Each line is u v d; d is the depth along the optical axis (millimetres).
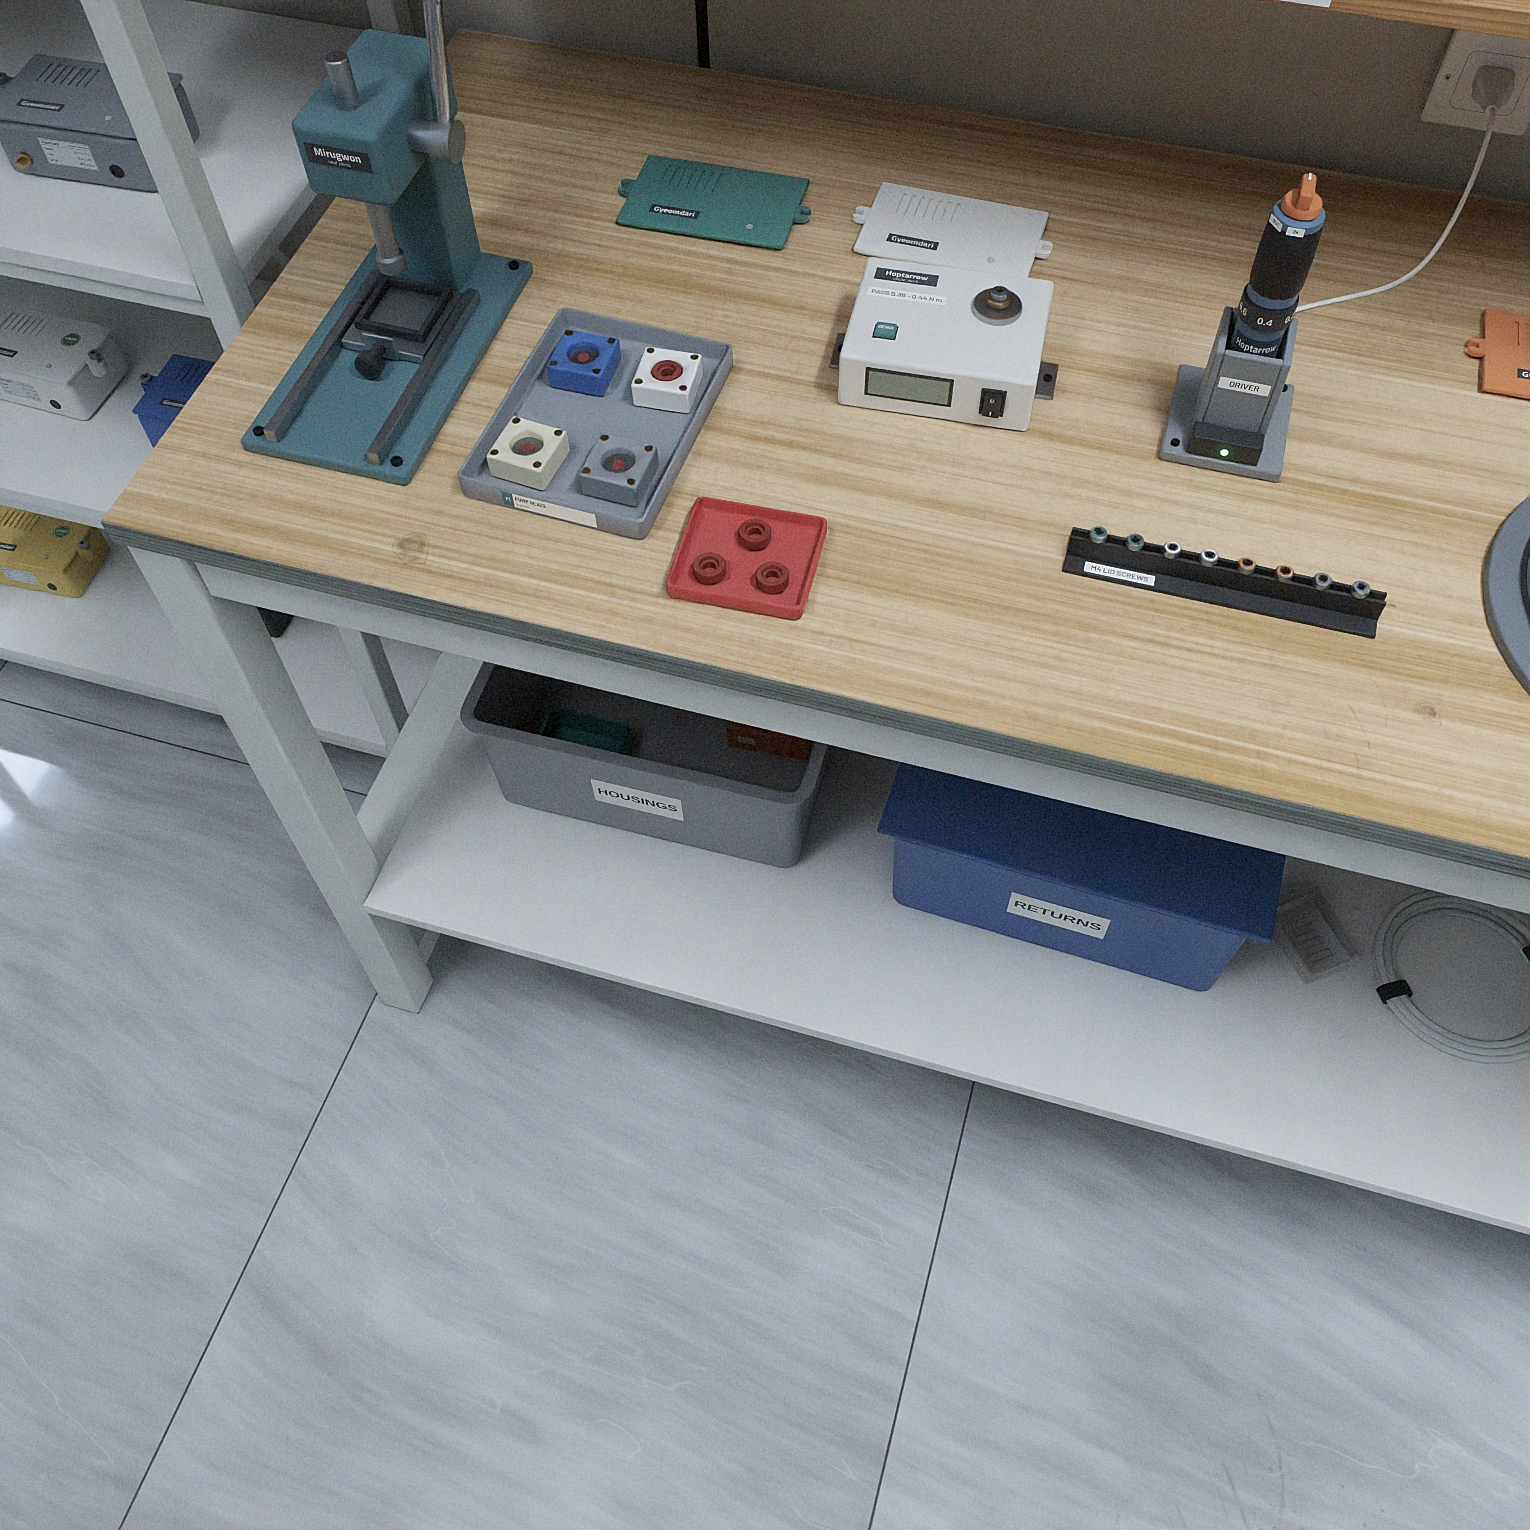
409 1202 1724
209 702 1930
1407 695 1001
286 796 1426
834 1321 1644
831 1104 1782
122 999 1870
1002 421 1136
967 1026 1514
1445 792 959
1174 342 1195
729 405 1163
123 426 1697
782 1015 1524
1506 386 1150
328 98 1047
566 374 1154
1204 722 991
